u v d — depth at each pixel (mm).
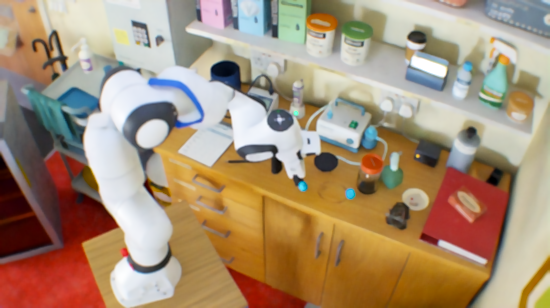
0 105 2026
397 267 1649
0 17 2714
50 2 2347
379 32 1628
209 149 1812
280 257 1980
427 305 1729
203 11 1687
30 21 2577
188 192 1971
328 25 1504
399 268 1648
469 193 1560
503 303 1176
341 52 1553
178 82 1007
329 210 1620
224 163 1769
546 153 1294
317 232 1730
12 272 2371
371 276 1764
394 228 1564
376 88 1797
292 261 1957
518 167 1699
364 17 1616
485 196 1590
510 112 1356
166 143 1841
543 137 1402
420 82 1470
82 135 2442
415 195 1651
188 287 1433
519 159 1678
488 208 1555
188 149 1813
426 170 1735
